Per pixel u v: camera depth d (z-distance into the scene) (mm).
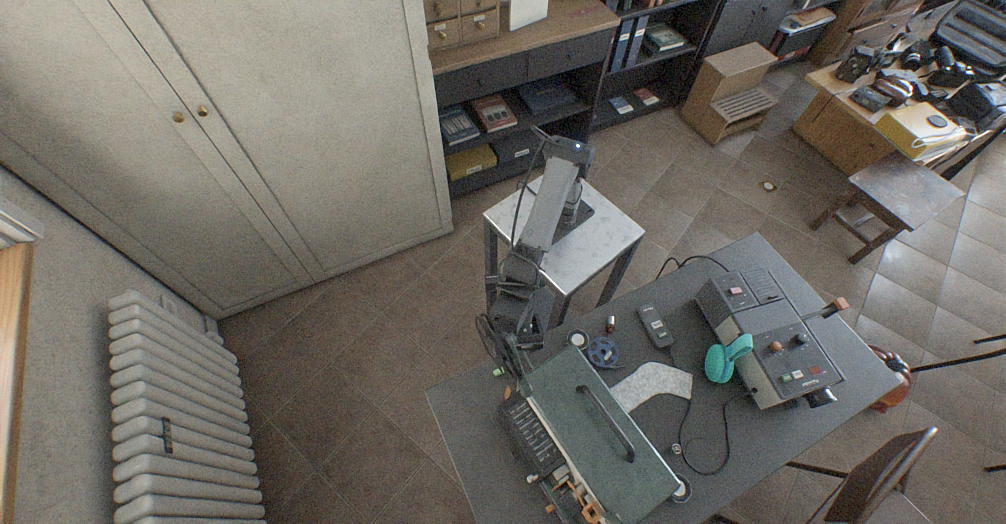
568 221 1188
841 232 2437
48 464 937
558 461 752
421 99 1578
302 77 1326
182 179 1401
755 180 2625
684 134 2818
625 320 1091
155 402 1161
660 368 1022
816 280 2261
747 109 2633
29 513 857
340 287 2130
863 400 1007
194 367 1423
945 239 2440
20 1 925
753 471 917
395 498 1661
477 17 1722
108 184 1305
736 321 976
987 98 2118
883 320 2152
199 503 1168
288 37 1221
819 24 3001
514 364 733
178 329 1447
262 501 1638
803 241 2393
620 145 2740
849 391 1017
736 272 1043
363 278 2162
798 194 2578
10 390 891
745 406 988
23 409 932
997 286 2286
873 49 2276
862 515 1019
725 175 2639
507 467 902
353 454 1736
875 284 2262
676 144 2765
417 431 1792
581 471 724
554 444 766
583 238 1211
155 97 1176
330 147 1567
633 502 701
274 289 2027
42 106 1083
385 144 1671
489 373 1006
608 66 2415
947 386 1984
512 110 2306
